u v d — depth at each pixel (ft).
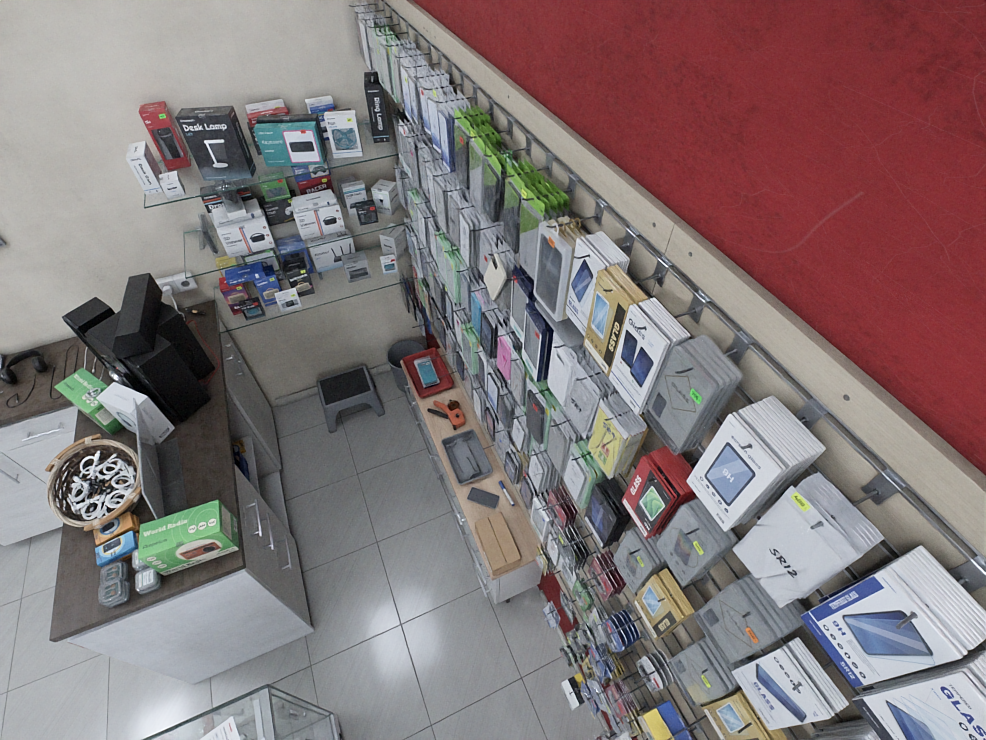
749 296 2.192
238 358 9.036
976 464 1.590
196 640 6.453
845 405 1.909
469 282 5.345
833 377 1.922
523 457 5.836
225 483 6.236
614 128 2.809
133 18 5.619
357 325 10.333
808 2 1.637
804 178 1.851
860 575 2.079
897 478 1.814
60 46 5.514
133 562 5.392
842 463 2.000
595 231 3.212
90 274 7.390
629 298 2.563
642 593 3.494
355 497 9.580
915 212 1.539
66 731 7.070
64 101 5.868
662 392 2.570
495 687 7.525
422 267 7.396
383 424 10.696
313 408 10.963
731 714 2.918
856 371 1.861
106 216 6.940
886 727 1.778
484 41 3.992
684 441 2.533
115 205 6.892
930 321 1.595
